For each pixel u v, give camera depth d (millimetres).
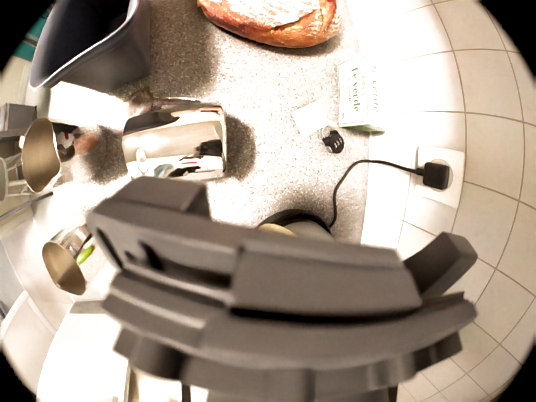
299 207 307
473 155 121
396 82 205
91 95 140
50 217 715
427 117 177
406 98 201
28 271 621
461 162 139
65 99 117
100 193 194
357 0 161
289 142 264
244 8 119
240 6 117
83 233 125
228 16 131
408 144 229
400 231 281
